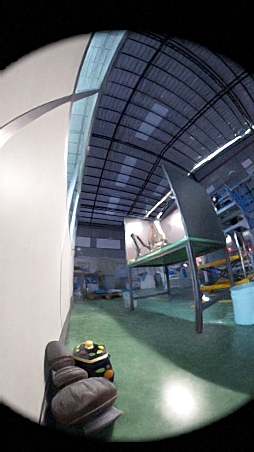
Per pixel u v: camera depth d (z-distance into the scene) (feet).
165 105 14.302
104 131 21.593
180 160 29.693
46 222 1.271
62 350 0.847
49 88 0.314
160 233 4.133
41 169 0.809
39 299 0.999
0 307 0.352
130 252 6.814
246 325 1.399
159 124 19.256
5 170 0.358
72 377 0.554
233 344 1.067
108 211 45.020
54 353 0.766
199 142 21.882
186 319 3.125
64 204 2.392
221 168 22.877
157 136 22.753
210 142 20.778
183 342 1.799
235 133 15.097
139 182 35.906
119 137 23.391
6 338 0.308
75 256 41.352
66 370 0.617
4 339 0.288
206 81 6.591
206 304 2.337
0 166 0.311
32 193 0.756
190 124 16.299
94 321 3.834
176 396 0.504
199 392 0.451
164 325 3.024
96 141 23.375
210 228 3.589
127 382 0.889
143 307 5.974
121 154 27.355
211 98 9.667
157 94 12.141
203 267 5.809
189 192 3.925
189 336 1.988
